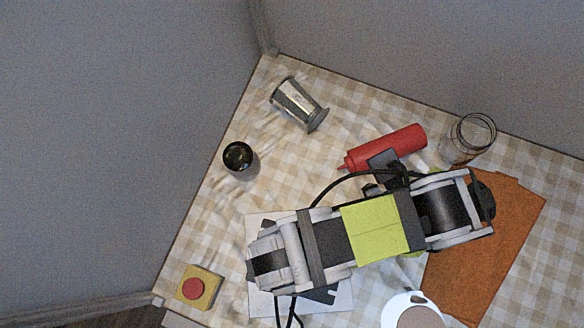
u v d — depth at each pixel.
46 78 0.390
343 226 0.451
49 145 0.426
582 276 0.809
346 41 0.797
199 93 0.722
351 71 0.905
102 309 0.643
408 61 0.776
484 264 0.809
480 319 0.798
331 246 0.443
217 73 0.764
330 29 0.780
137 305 0.761
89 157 0.497
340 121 0.909
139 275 0.769
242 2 0.752
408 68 0.799
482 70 0.710
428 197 0.470
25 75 0.367
